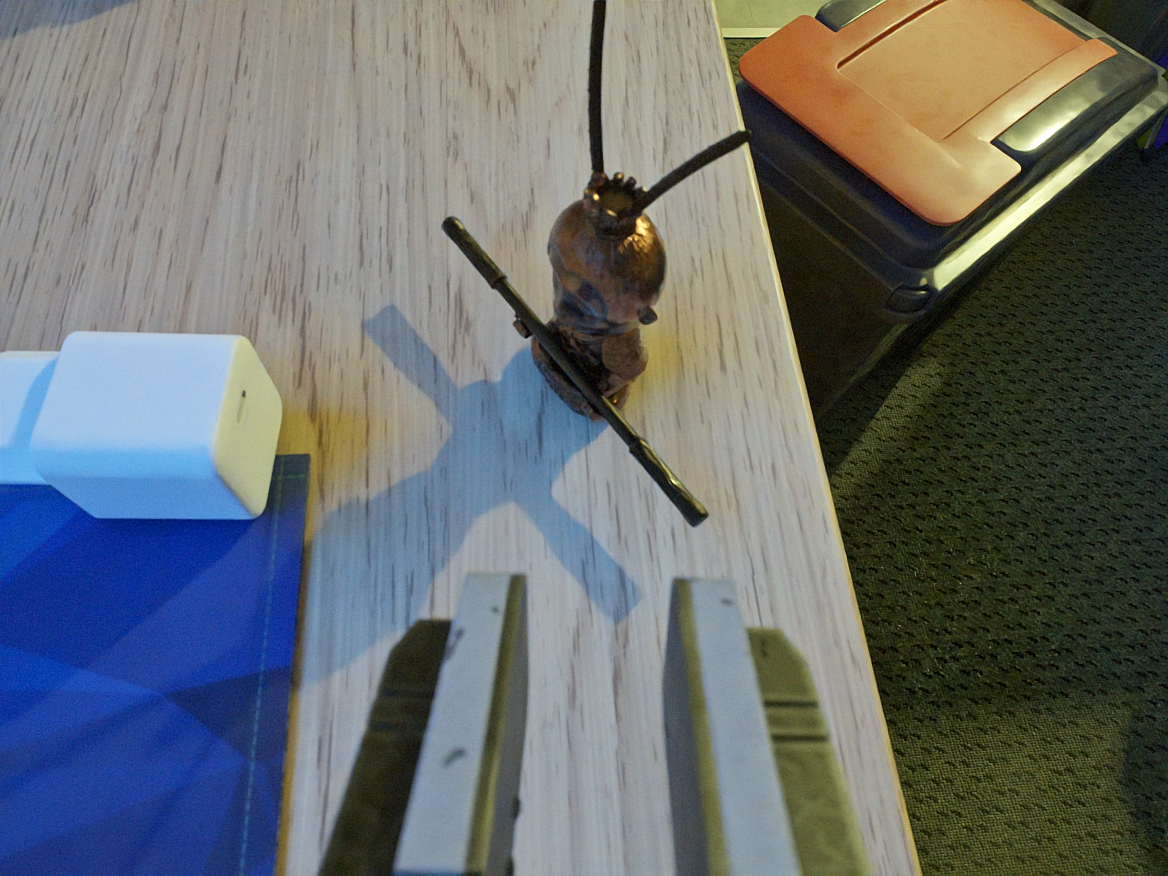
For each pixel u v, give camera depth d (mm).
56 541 203
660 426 231
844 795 69
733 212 270
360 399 230
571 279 188
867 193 641
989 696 937
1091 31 799
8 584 198
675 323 248
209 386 183
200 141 271
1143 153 1346
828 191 661
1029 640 970
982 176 615
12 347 231
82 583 199
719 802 64
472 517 215
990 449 1088
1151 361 1170
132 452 175
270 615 198
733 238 265
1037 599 995
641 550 214
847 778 191
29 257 245
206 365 185
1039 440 1099
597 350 215
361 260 252
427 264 253
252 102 280
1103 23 1111
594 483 222
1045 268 1239
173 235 252
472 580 87
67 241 249
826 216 669
